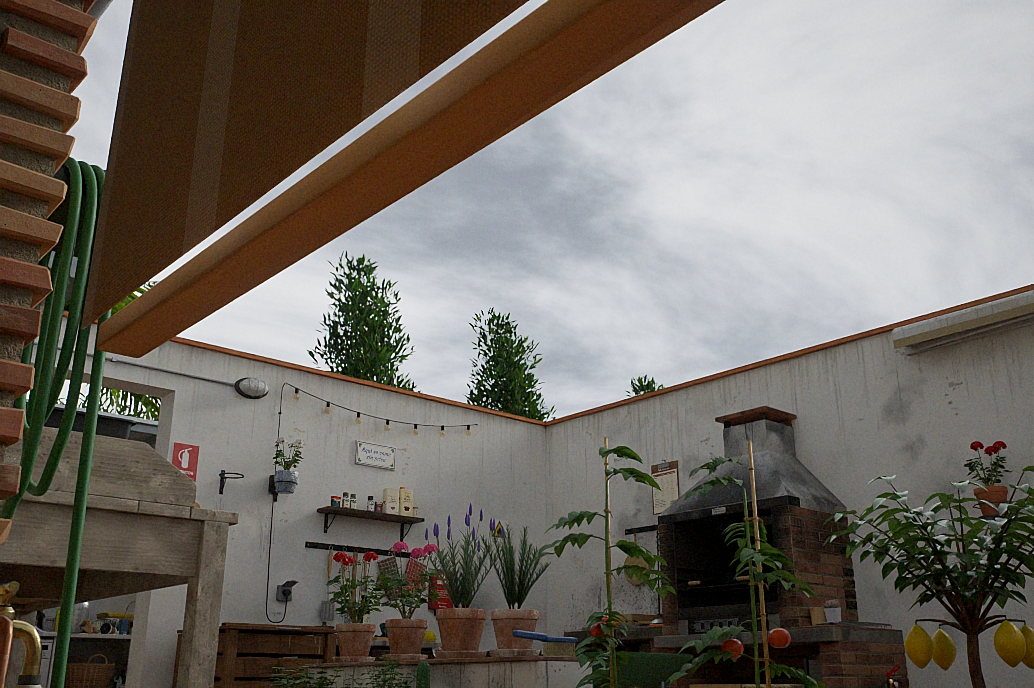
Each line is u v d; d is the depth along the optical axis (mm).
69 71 1410
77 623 7130
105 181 495
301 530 5903
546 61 258
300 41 347
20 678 1348
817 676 4838
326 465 6127
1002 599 2158
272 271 387
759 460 5546
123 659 7553
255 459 5819
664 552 5620
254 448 5832
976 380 5056
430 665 3422
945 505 2399
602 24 244
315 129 321
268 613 5636
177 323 442
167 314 432
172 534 2042
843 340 5662
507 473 7102
